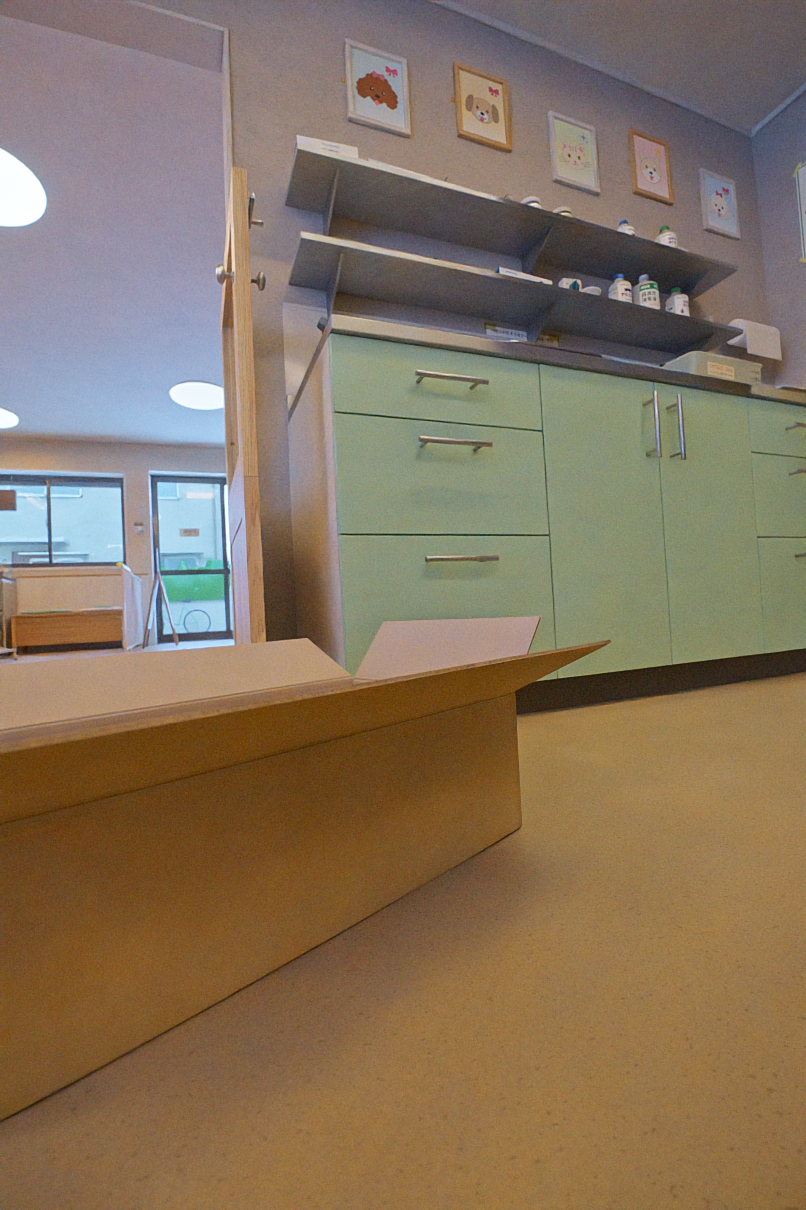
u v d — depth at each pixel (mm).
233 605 1386
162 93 2052
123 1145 246
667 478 1342
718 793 660
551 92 1936
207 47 1535
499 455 1161
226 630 6660
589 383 1261
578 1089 266
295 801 389
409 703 398
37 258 2952
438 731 502
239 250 967
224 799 351
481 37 1831
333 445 1044
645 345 2026
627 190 2054
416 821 476
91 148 2276
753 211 2334
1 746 178
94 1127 256
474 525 1131
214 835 345
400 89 1697
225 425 1404
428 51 1749
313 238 1361
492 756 559
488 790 552
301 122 1577
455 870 505
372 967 371
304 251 1403
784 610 1491
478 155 1805
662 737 943
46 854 279
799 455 1543
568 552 1219
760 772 727
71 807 289
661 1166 224
